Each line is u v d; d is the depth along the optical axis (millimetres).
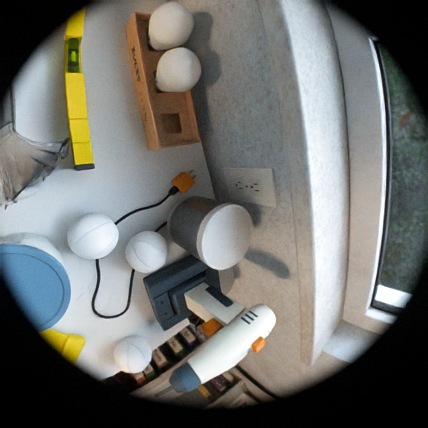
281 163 291
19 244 179
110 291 311
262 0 179
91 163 241
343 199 302
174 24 224
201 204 310
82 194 275
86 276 287
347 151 294
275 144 287
